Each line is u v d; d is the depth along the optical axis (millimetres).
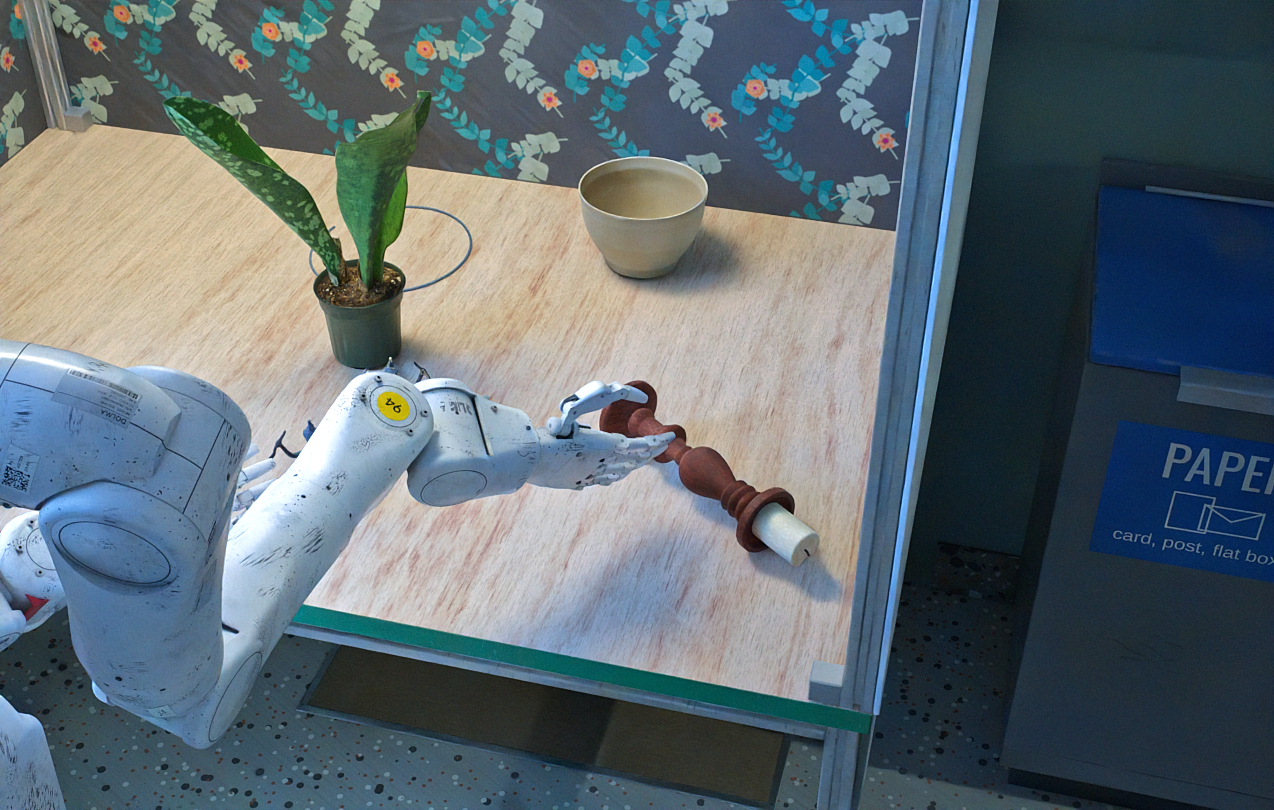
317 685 2372
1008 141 2073
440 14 2074
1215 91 1963
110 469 869
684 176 2019
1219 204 1997
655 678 1462
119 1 2187
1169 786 2100
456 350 1867
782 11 1952
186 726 1098
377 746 2283
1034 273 2176
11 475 867
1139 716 2041
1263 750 2020
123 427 873
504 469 1407
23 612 1317
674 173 2028
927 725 2320
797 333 1900
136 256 2031
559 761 2259
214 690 1092
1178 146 2017
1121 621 1956
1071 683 2038
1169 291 1835
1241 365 1717
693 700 1492
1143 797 2181
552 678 1515
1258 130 1978
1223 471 1790
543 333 1897
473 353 1863
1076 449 1824
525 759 2264
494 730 2301
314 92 2194
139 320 1914
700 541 1601
